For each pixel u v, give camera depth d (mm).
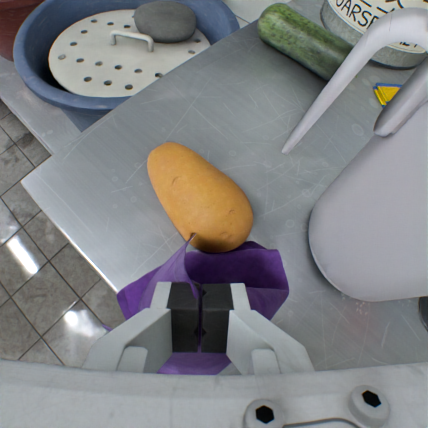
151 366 74
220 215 190
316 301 221
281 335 68
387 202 131
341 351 206
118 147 265
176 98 296
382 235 140
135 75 592
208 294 87
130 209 241
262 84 316
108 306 986
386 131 126
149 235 233
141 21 622
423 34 85
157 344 75
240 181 260
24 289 977
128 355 59
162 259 226
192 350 85
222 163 267
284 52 328
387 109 128
